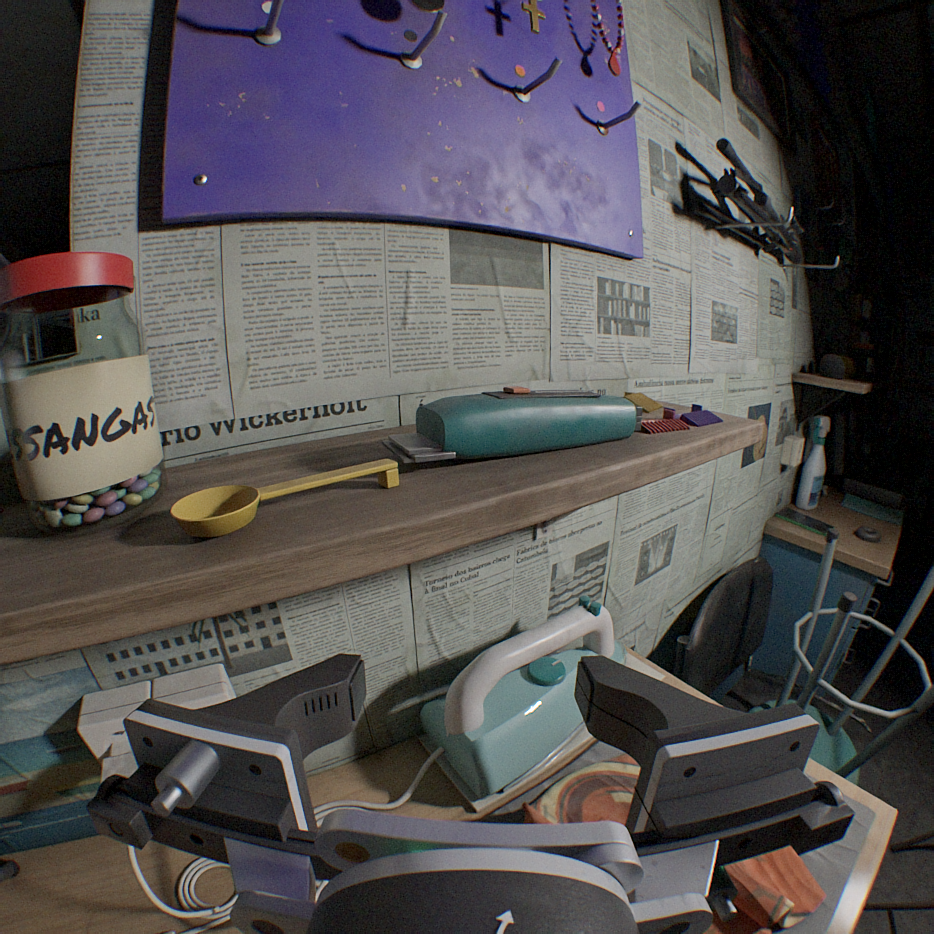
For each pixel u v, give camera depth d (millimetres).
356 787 375
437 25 205
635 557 586
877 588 1737
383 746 428
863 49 831
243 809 68
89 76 149
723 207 491
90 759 253
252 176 221
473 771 340
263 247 253
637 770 364
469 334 355
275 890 54
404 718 433
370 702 402
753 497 825
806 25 555
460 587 422
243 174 218
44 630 103
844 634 756
